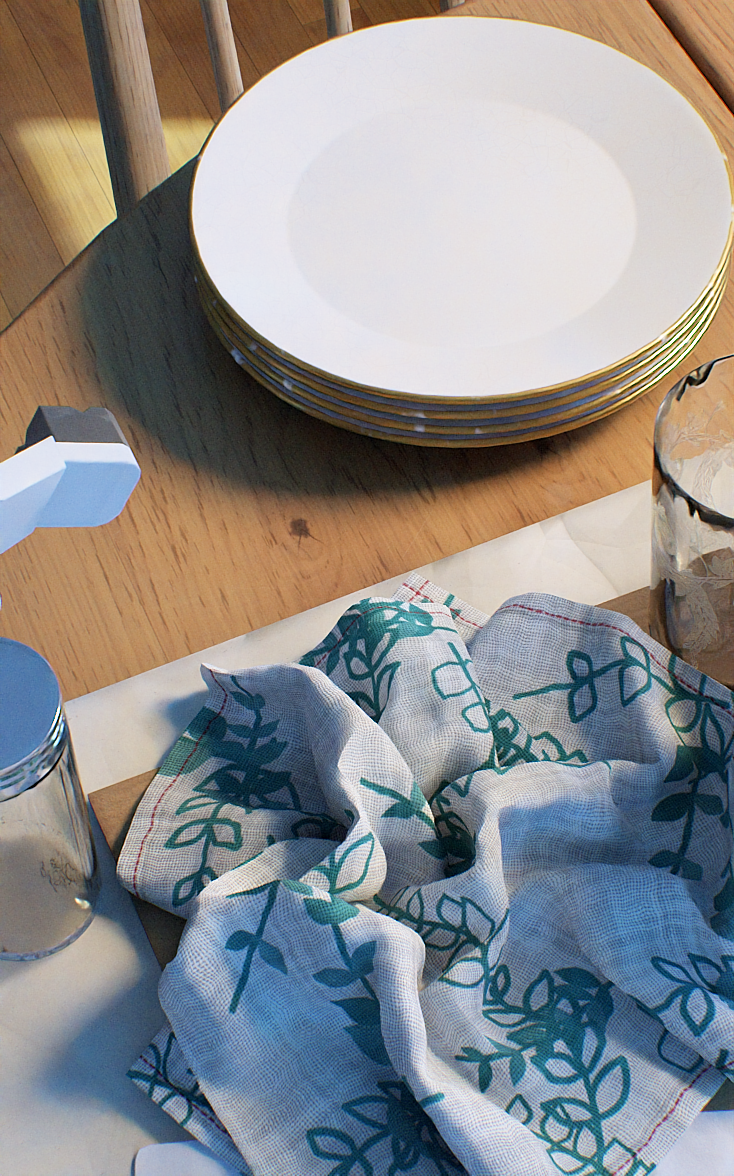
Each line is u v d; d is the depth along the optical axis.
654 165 1.008
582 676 0.867
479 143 1.026
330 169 1.019
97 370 1.000
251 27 2.268
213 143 1.012
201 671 0.871
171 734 0.869
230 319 0.964
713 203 0.986
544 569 0.907
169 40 2.261
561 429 0.948
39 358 1.004
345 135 1.031
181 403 0.988
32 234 2.120
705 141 1.006
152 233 1.044
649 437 0.971
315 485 0.961
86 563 0.942
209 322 0.986
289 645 0.890
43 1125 0.783
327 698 0.826
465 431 0.939
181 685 0.881
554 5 1.122
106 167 2.166
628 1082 0.775
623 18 1.116
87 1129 0.782
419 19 1.052
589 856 0.819
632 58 1.034
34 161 2.173
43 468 0.464
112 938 0.822
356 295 0.977
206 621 0.925
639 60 1.033
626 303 0.964
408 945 0.766
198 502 0.958
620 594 0.899
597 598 0.898
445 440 0.946
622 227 0.995
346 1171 0.758
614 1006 0.795
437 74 1.045
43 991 0.811
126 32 1.267
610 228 0.995
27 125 2.200
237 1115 0.773
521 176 1.014
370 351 0.952
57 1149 0.778
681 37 1.114
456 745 0.831
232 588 0.933
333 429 0.978
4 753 0.733
